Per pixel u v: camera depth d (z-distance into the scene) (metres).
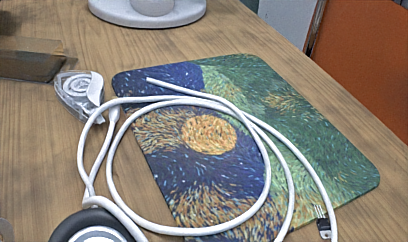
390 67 0.514
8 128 0.328
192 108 0.387
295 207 0.296
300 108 0.416
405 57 0.490
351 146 0.372
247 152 0.343
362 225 0.292
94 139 0.334
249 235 0.269
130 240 0.200
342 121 0.413
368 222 0.295
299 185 0.317
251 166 0.329
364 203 0.313
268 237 0.269
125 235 0.204
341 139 0.379
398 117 0.508
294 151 0.347
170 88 0.408
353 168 0.344
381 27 0.521
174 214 0.275
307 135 0.377
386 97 0.524
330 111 0.427
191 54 0.493
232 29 0.580
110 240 0.206
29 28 0.505
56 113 0.356
